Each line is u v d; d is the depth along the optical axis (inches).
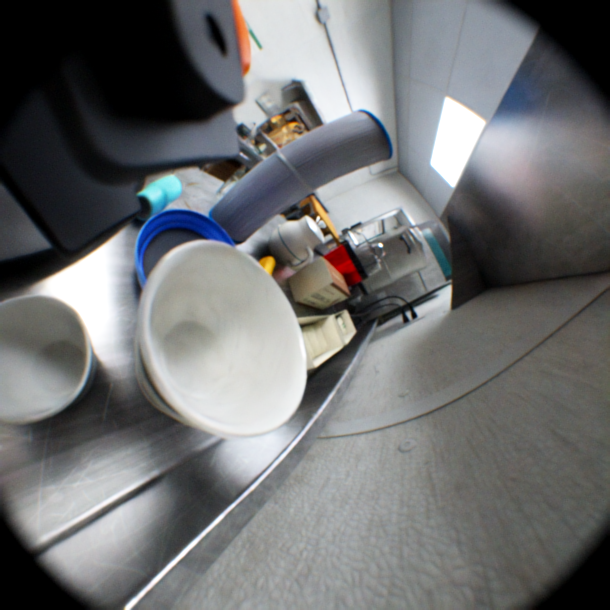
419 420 4.06
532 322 2.75
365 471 3.01
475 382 3.48
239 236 11.58
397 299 38.80
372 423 5.34
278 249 15.93
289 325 3.40
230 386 3.20
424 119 27.65
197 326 3.28
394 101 28.96
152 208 4.20
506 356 2.99
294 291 17.22
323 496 2.47
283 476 3.07
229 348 3.71
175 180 4.99
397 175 97.32
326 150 6.61
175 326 2.72
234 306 3.55
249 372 3.47
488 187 4.94
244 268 2.96
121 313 3.35
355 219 119.70
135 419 2.49
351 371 11.18
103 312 2.57
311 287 16.35
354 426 5.71
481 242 9.79
